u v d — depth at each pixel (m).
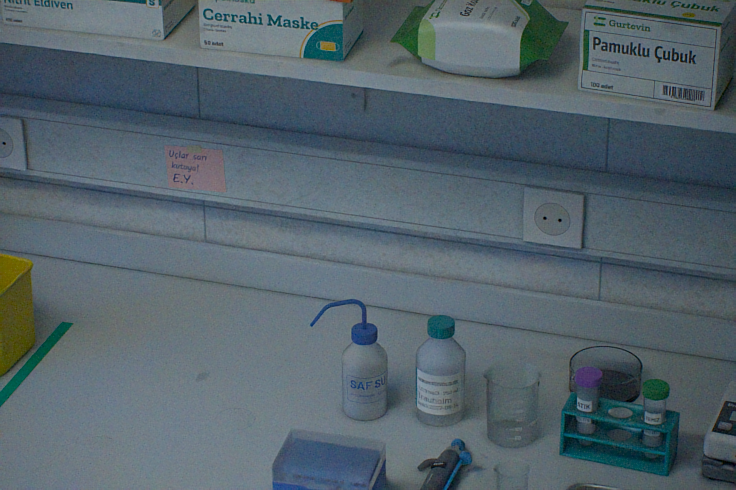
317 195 3.003
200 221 3.145
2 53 3.113
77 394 2.896
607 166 2.897
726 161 2.839
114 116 3.066
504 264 3.020
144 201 3.159
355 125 2.988
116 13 2.713
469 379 2.924
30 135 3.106
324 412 2.853
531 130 2.907
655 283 2.959
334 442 2.789
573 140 2.894
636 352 2.985
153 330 3.046
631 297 2.981
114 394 2.896
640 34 2.506
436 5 2.622
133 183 3.090
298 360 2.971
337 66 2.639
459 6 2.600
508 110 2.903
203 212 3.136
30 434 2.810
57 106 3.098
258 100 3.017
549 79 2.600
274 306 3.105
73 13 2.730
